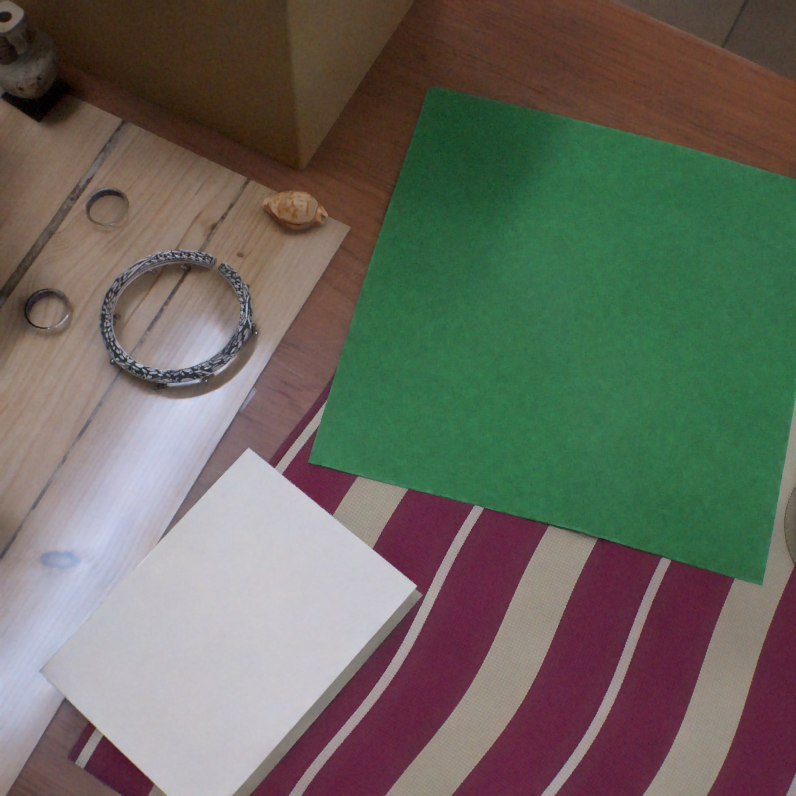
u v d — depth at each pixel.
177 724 0.535
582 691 0.555
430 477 0.586
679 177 0.648
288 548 0.565
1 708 0.543
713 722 0.551
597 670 0.558
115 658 0.548
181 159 0.643
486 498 0.583
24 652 0.552
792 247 0.631
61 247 0.623
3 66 0.613
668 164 0.650
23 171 0.638
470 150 0.650
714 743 0.548
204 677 0.543
